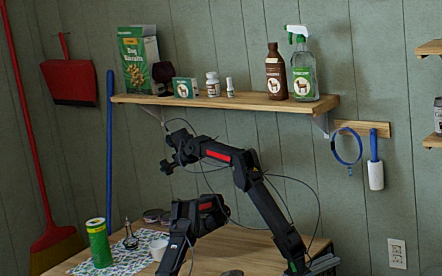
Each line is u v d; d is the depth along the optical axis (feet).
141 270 7.786
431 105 7.184
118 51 9.142
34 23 9.704
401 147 7.494
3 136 9.346
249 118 8.394
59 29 9.570
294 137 8.148
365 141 7.692
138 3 8.737
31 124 9.733
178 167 9.207
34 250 9.716
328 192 8.133
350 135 7.765
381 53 7.293
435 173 7.383
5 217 9.428
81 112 9.831
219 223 7.790
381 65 7.333
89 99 9.421
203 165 8.978
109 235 9.339
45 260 9.960
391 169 7.631
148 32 8.493
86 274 7.794
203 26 8.338
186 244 6.825
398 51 7.193
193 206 6.988
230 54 8.260
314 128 7.974
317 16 7.541
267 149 8.394
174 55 8.690
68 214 10.385
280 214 7.269
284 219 7.267
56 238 10.018
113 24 9.048
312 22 7.592
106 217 9.323
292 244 7.143
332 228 8.253
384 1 7.111
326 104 7.420
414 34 7.054
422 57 6.570
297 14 7.656
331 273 8.454
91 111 9.724
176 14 8.489
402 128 7.423
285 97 7.593
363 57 7.410
